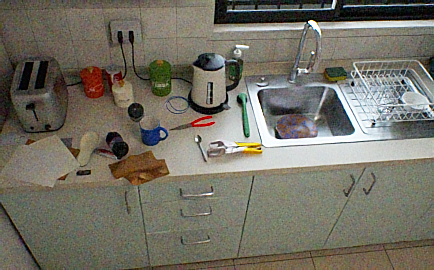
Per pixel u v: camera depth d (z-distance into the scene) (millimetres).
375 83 1756
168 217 1719
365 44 1912
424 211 1991
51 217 1603
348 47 1912
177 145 1569
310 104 1943
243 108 1690
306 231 1983
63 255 1841
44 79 1619
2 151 1500
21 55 1711
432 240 2358
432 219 2069
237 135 1624
